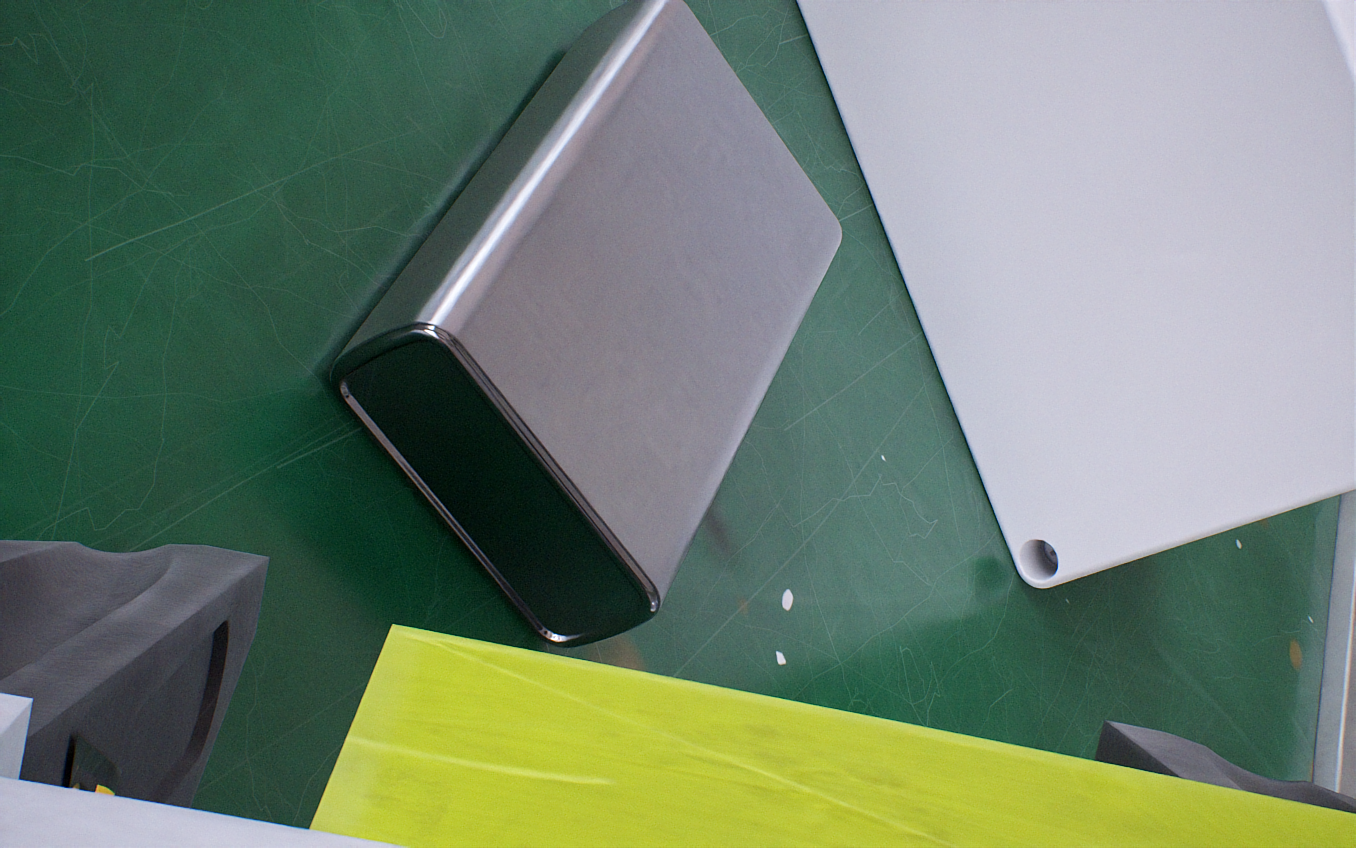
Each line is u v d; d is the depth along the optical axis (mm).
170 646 109
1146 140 388
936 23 406
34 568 124
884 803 53
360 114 314
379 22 324
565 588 299
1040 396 407
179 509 265
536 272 296
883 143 416
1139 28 386
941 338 416
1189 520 396
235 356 280
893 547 386
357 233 305
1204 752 139
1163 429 395
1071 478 406
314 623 276
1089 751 415
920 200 414
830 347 391
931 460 405
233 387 278
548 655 59
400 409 289
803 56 417
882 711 366
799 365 381
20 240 260
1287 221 378
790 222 351
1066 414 405
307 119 305
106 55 280
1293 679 495
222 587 125
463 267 289
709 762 53
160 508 263
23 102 268
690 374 316
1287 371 382
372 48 321
